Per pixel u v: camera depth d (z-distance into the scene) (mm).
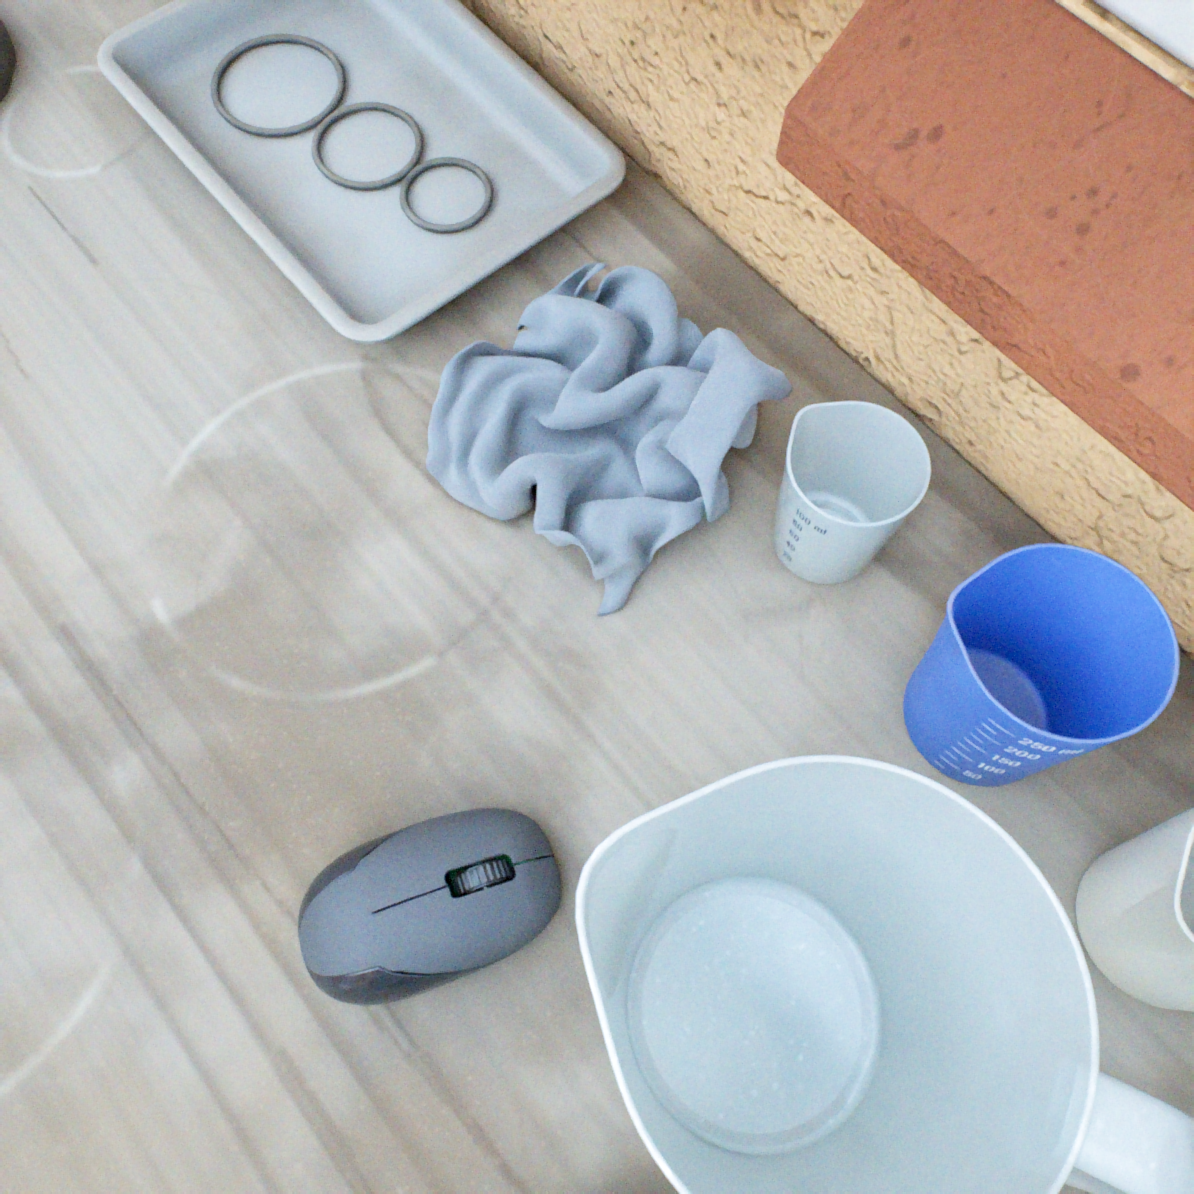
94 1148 383
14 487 484
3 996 402
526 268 533
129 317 520
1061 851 424
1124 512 440
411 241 535
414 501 483
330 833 425
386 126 564
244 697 447
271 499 482
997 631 435
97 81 577
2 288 526
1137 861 366
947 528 479
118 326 518
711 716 444
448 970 383
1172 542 429
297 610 462
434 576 468
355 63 580
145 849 423
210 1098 389
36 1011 400
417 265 529
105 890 417
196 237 539
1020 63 332
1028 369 352
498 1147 383
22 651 454
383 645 456
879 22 351
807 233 490
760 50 442
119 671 451
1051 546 371
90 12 596
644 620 461
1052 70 328
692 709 446
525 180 550
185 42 566
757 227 518
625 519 444
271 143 558
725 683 450
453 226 533
